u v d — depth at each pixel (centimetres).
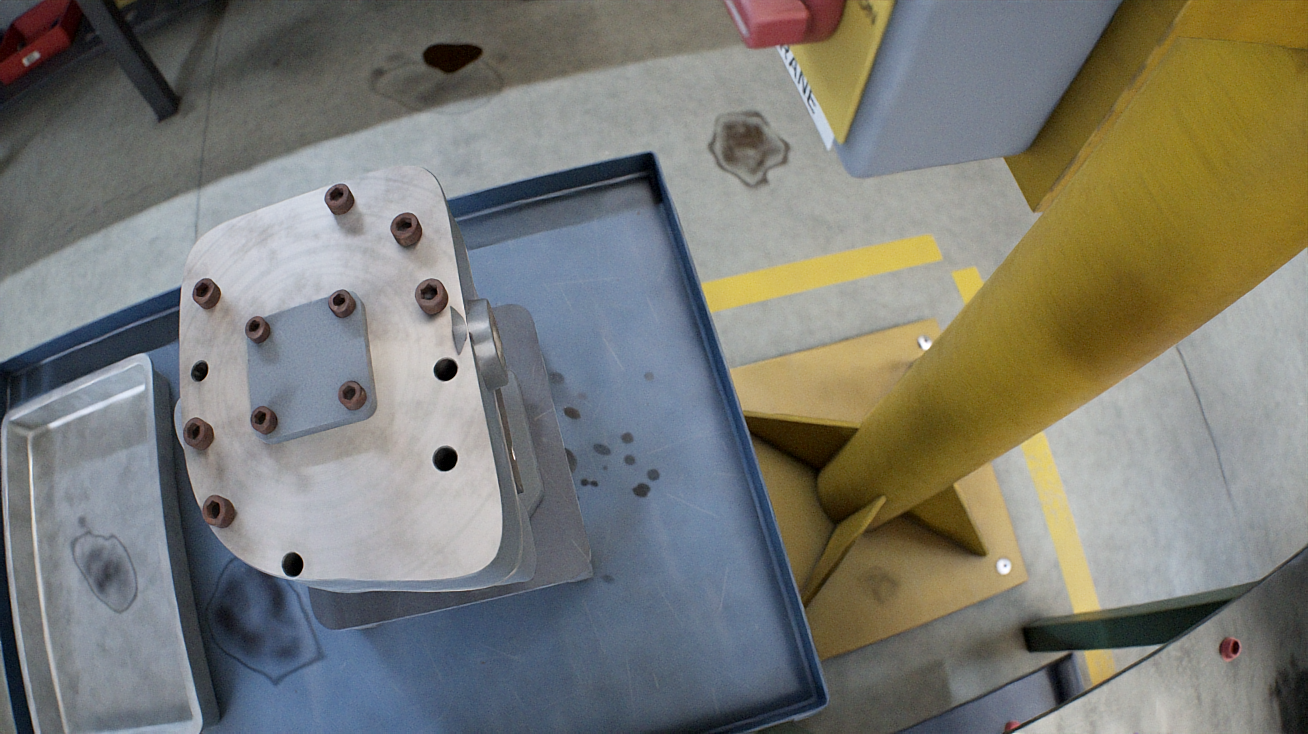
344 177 167.6
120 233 162.0
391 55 181.2
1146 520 145.6
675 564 62.2
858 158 22.1
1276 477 149.6
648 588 61.5
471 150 170.5
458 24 185.1
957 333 77.1
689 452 65.4
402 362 36.5
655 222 72.8
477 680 58.3
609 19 186.2
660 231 72.5
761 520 63.6
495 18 185.9
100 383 60.9
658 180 72.8
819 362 153.2
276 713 55.9
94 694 54.0
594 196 73.6
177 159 169.9
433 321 37.3
